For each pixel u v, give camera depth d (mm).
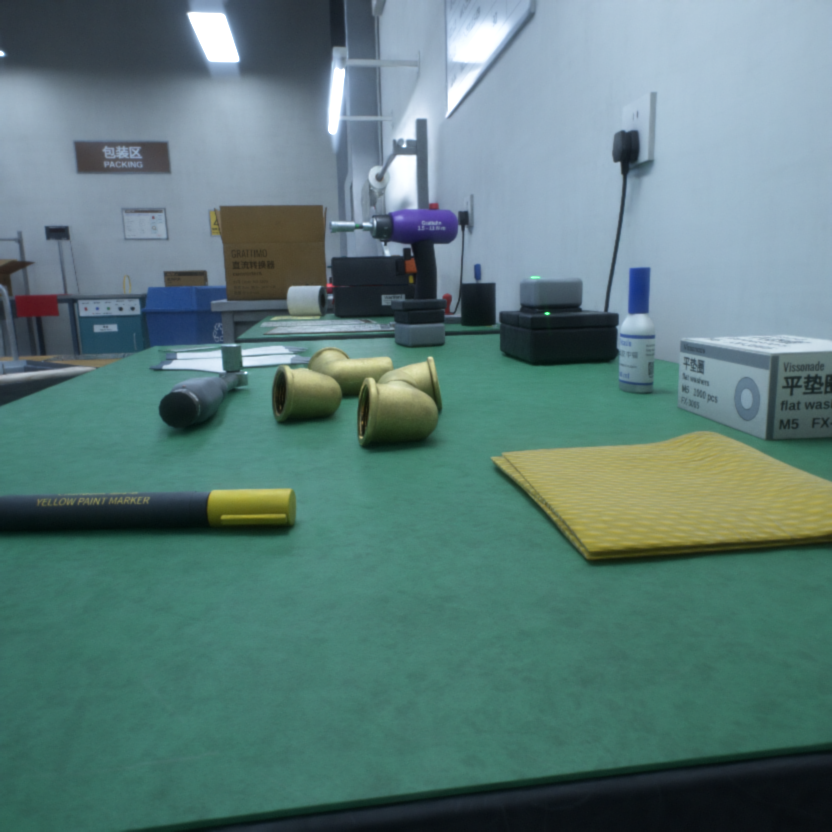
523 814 145
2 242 7117
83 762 158
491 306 1583
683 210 889
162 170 7198
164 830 139
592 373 766
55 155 7040
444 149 2398
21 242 6901
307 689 183
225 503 300
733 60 773
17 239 6814
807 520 281
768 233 728
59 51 6879
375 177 3439
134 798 146
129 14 6906
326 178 7445
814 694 176
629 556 259
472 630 211
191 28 7005
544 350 839
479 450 433
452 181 2293
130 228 7256
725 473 345
